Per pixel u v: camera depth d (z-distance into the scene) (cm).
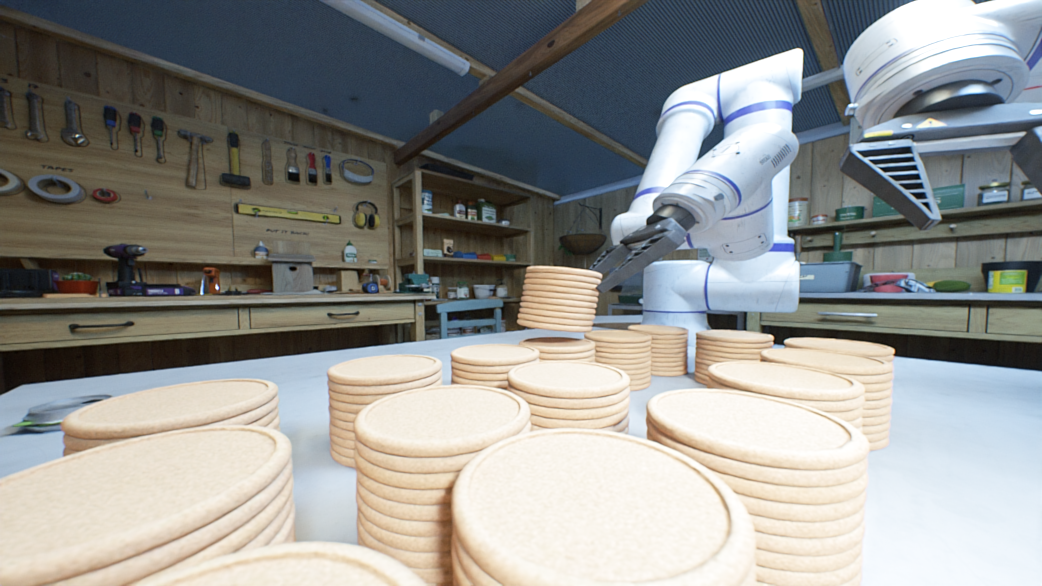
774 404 21.4
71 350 142.1
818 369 31.5
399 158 218.4
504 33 129.1
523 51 138.0
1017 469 27.8
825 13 112.2
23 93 130.0
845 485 15.0
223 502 11.7
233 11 124.0
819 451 14.9
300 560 9.2
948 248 151.0
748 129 47.5
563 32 115.3
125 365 152.0
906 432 34.9
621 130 197.0
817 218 172.7
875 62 34.4
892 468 28.0
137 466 14.2
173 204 157.1
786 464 14.6
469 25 126.0
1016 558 18.7
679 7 114.9
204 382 26.6
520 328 302.6
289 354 191.7
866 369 30.2
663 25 122.5
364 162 205.4
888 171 27.5
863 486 15.3
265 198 179.0
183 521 10.8
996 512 22.5
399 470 15.9
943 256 152.1
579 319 42.1
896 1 109.5
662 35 127.0
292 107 182.9
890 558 18.7
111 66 145.9
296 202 187.9
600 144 207.2
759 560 15.2
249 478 13.0
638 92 161.4
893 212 150.9
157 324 118.3
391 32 122.0
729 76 79.1
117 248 122.5
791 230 179.3
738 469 15.4
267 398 23.3
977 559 18.6
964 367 62.8
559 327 41.4
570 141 212.8
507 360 34.6
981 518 21.9
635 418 38.9
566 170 259.4
